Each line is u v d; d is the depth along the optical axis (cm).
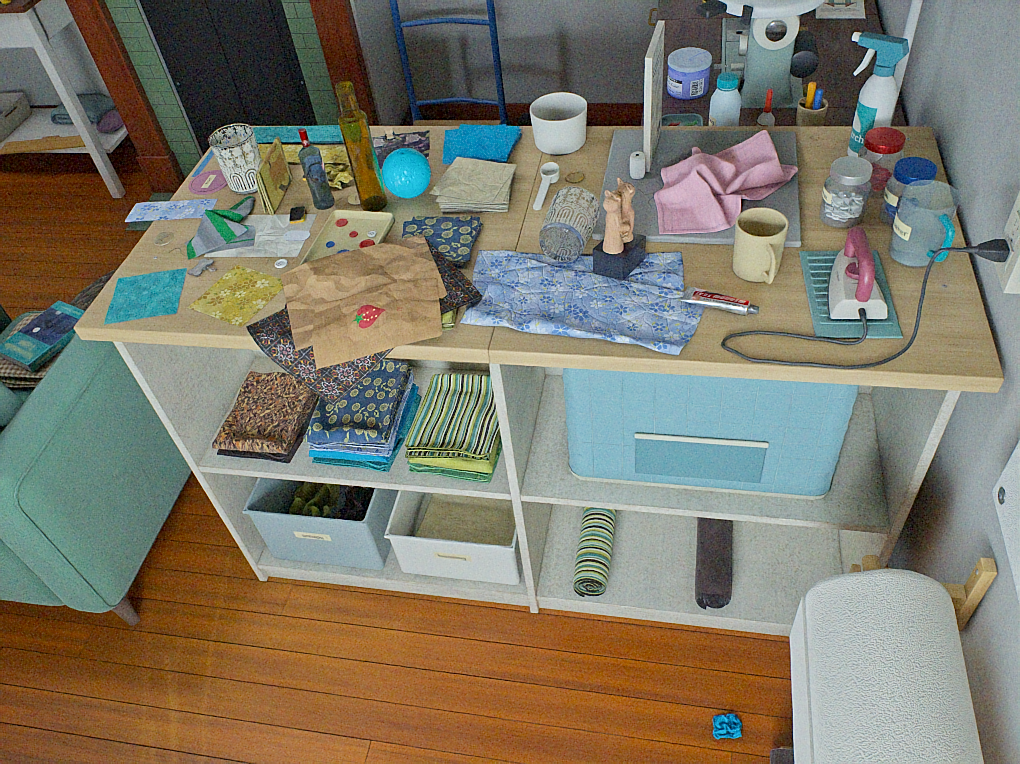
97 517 175.8
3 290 298.5
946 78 153.5
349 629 193.9
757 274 130.4
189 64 294.0
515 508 161.8
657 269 136.5
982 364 115.9
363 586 200.7
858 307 120.2
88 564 174.8
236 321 138.6
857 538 170.5
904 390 142.5
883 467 153.3
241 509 190.7
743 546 189.1
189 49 289.7
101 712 186.4
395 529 187.2
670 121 184.4
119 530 183.0
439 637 190.2
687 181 142.6
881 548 151.0
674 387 136.5
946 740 97.6
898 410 145.5
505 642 187.8
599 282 135.6
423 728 176.5
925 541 148.2
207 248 152.4
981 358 116.6
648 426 144.4
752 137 150.7
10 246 317.1
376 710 180.2
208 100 303.5
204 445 173.9
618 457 152.4
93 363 176.0
